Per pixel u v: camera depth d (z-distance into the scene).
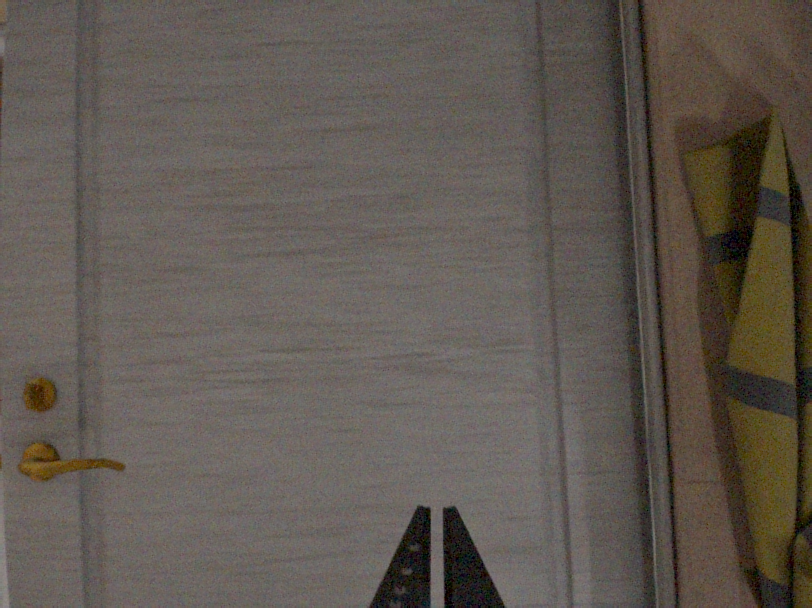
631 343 0.935
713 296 0.819
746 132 0.820
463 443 0.932
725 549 0.800
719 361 0.813
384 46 0.970
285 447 0.936
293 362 0.944
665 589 0.837
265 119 0.967
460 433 0.933
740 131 0.822
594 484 0.923
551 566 0.924
